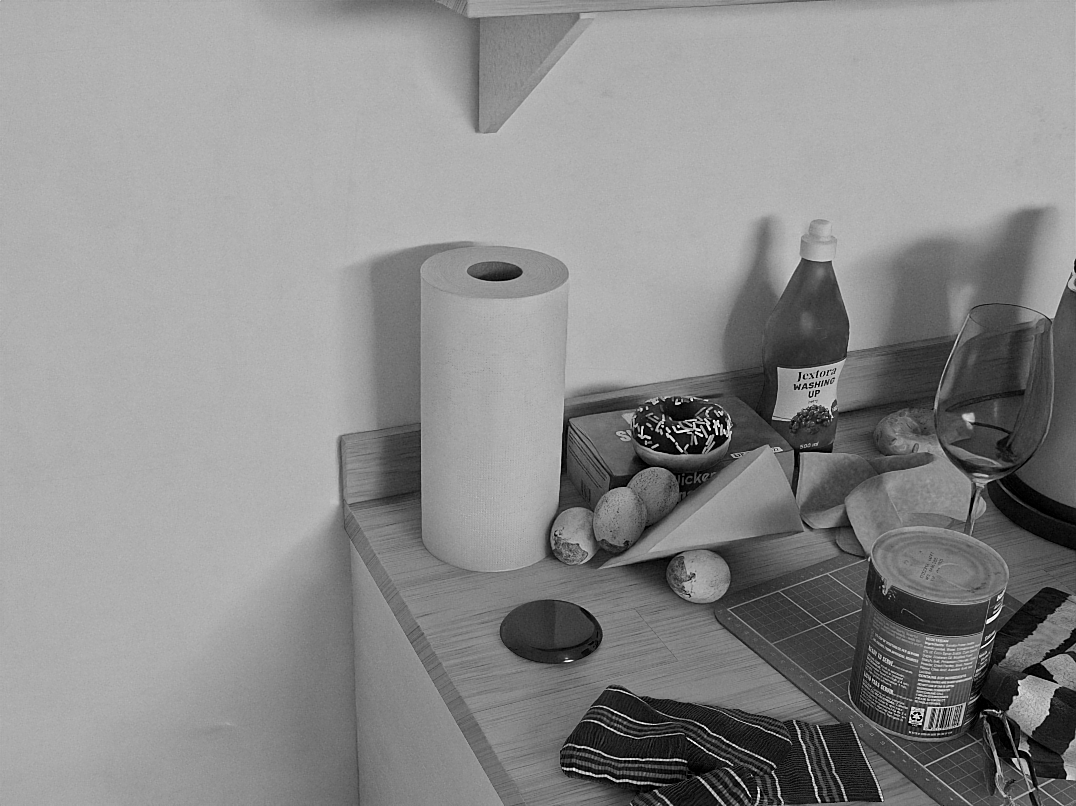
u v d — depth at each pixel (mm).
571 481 1198
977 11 1217
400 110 1039
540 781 859
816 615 1026
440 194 1082
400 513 1142
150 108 963
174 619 1150
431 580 1055
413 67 1028
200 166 995
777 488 1029
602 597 1042
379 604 1123
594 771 849
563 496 1176
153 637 1149
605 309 1192
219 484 1113
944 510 1141
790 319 1171
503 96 1009
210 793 1244
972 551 907
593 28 1074
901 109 1229
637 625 1011
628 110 1118
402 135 1048
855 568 1085
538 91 1078
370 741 1232
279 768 1264
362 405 1135
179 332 1043
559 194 1125
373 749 1225
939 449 1227
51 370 1015
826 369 1196
